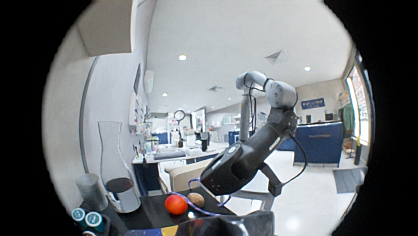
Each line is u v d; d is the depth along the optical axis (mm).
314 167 1160
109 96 370
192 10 652
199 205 190
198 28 991
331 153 807
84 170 108
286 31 717
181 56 1632
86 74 122
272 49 1267
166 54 1498
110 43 121
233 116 6095
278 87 174
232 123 5877
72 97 75
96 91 223
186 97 4326
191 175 632
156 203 189
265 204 244
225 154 205
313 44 621
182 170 610
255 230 52
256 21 749
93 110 218
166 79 2508
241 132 424
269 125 191
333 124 839
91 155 179
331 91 1330
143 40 778
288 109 173
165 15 650
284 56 1341
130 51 198
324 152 993
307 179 945
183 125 8472
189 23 877
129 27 109
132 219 98
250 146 185
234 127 5990
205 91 3732
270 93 204
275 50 1268
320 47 551
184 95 4039
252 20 750
